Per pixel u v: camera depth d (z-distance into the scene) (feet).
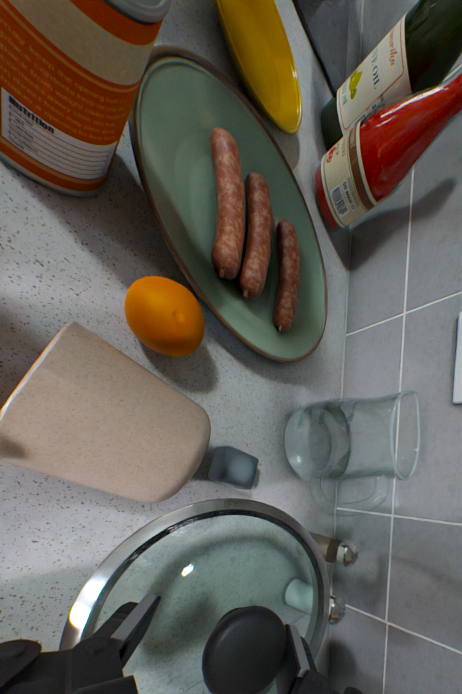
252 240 0.761
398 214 1.192
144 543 0.451
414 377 1.133
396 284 1.193
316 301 1.070
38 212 0.473
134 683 0.231
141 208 0.602
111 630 0.318
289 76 0.884
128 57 0.344
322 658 1.374
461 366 0.990
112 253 0.563
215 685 0.351
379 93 0.976
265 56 0.835
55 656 0.259
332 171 1.017
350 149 0.958
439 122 0.869
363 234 1.308
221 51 0.737
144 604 0.370
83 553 0.551
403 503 1.156
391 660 1.179
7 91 0.356
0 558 0.459
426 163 1.115
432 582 1.073
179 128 0.621
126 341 0.592
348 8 1.208
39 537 0.497
